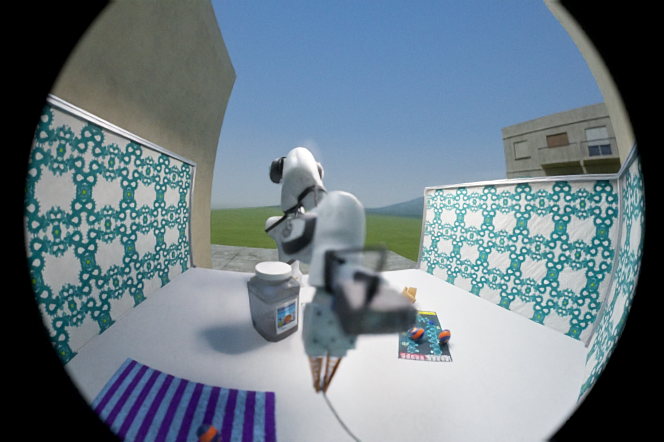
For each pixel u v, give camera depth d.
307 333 0.199
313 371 0.197
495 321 0.479
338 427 0.187
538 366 0.163
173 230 0.693
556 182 0.355
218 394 0.206
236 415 0.170
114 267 0.278
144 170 0.436
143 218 0.457
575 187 0.261
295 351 0.425
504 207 0.646
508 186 0.620
